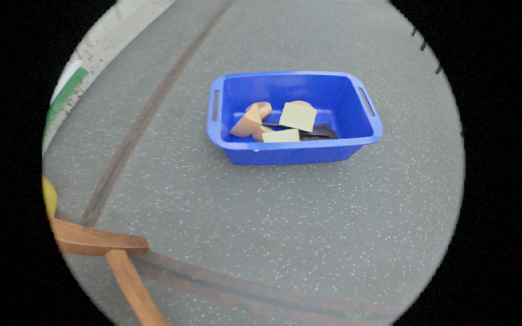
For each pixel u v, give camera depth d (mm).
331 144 449
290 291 438
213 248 488
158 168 599
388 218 514
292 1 1194
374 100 731
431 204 527
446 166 588
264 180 575
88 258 466
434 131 661
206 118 692
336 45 918
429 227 494
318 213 527
